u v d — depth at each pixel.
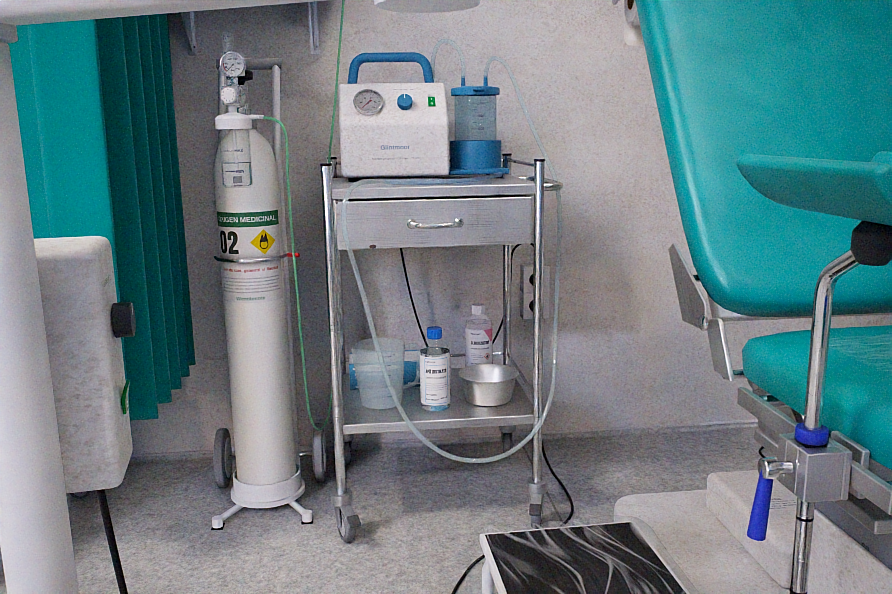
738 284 1.255
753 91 1.398
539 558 1.290
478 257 2.183
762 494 0.872
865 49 1.454
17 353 0.512
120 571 0.753
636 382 2.309
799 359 1.040
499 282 2.204
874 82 1.426
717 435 2.315
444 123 1.775
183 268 1.967
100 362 0.569
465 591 1.558
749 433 2.326
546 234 2.189
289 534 1.789
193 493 2.000
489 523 1.824
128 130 1.526
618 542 1.336
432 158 1.788
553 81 2.105
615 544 1.332
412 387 1.961
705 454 2.183
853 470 0.848
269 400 1.839
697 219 1.299
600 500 1.926
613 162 2.167
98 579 1.622
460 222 1.628
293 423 1.922
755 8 1.473
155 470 2.140
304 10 2.004
